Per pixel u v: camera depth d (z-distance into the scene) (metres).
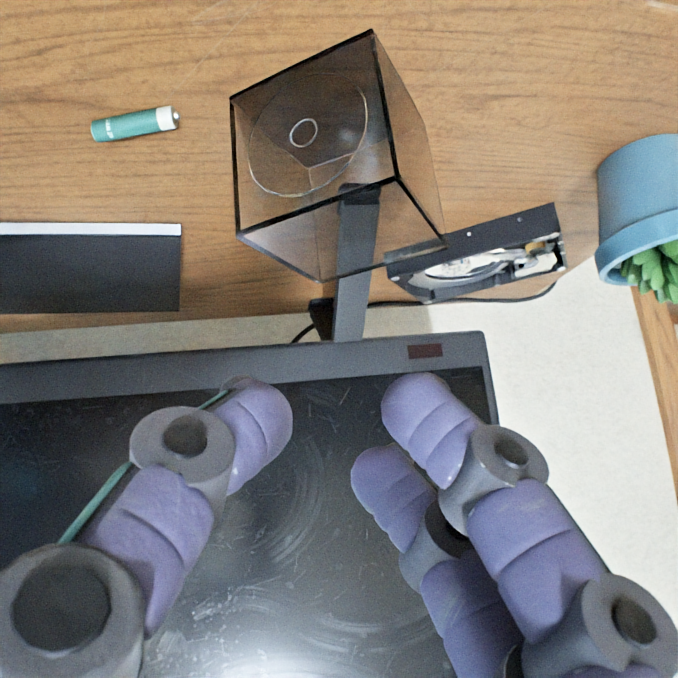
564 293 0.666
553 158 0.310
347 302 0.382
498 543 0.052
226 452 0.057
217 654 0.337
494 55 0.219
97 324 0.541
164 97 0.225
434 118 0.262
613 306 0.672
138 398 0.375
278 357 0.399
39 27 0.174
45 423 0.360
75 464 0.356
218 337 0.585
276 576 0.356
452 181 0.330
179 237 0.344
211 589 0.348
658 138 0.285
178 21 0.184
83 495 0.352
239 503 0.366
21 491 0.345
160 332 0.577
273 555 0.360
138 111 0.228
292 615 0.351
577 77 0.236
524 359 0.632
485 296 0.598
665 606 0.575
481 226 0.396
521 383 0.623
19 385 0.365
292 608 0.352
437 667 0.354
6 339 0.549
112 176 0.280
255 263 0.430
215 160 0.279
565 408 0.623
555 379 0.631
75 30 0.179
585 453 0.612
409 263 0.422
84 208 0.309
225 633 0.341
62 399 0.368
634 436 0.627
